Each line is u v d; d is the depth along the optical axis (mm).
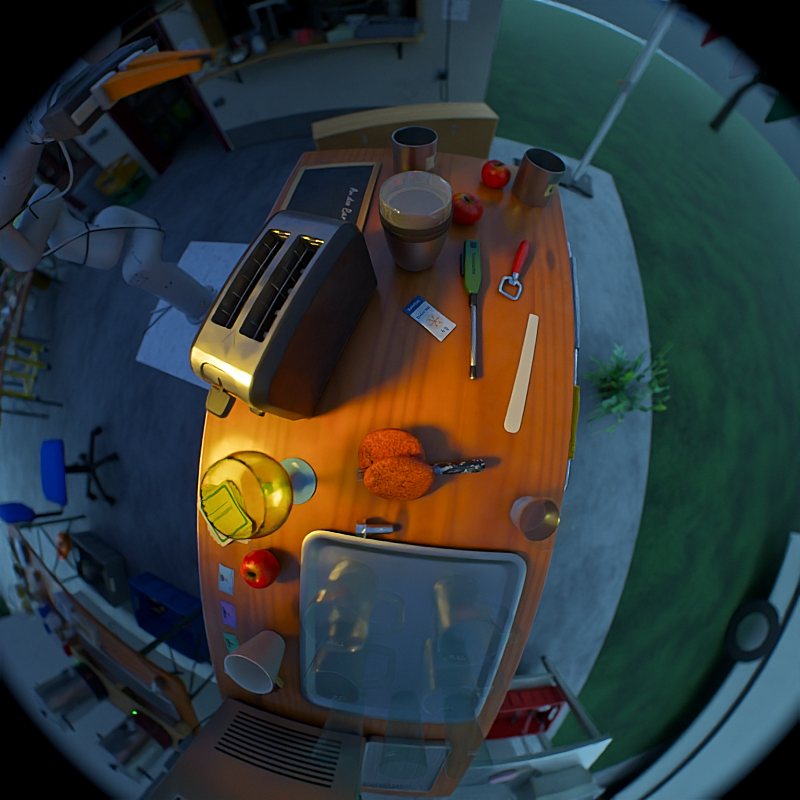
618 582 1324
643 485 1384
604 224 1562
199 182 1607
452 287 483
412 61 955
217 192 1582
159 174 1633
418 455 413
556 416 462
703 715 757
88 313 1487
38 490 1302
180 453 1383
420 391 464
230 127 1368
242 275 308
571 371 470
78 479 1340
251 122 1375
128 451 1376
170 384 1423
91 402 1406
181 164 1658
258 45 609
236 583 427
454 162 520
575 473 1391
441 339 470
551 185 435
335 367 467
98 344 1454
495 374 468
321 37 692
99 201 1375
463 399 464
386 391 464
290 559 435
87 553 1224
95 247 278
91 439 1274
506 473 453
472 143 968
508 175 464
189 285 566
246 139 1547
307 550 424
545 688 1046
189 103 1423
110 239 303
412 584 433
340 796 194
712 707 739
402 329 474
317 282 303
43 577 534
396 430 407
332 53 854
